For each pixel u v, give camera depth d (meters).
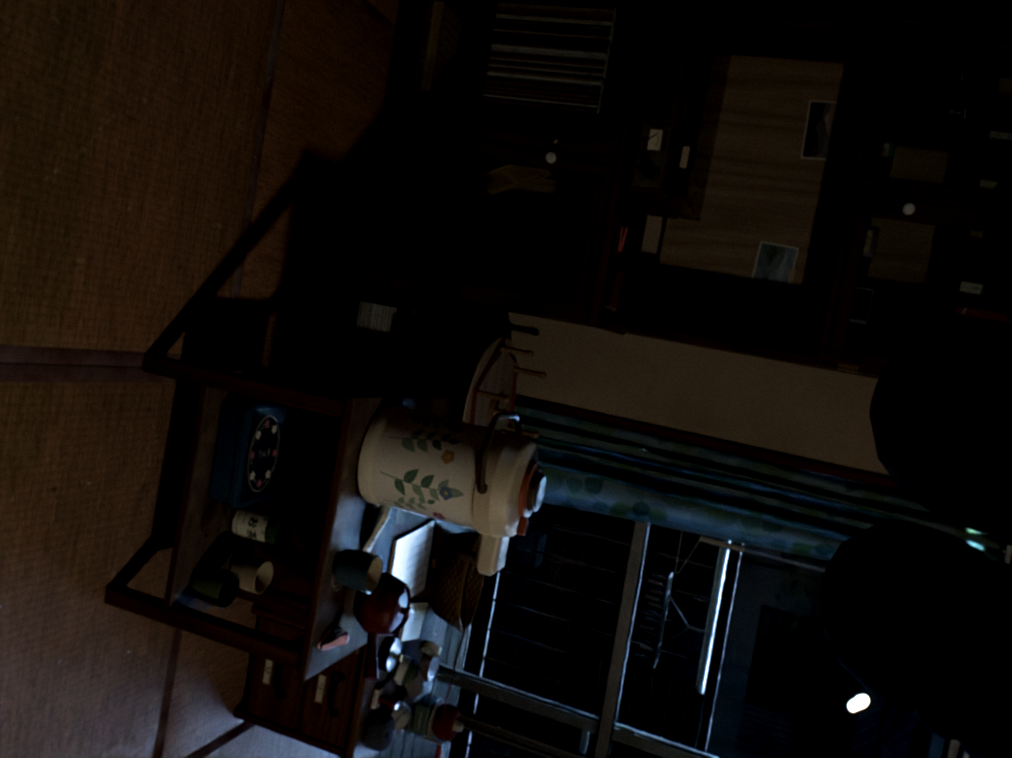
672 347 2.475
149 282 1.666
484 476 1.486
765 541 2.439
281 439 1.785
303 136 2.050
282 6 1.895
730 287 2.392
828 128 2.322
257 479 1.730
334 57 2.115
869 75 2.294
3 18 1.287
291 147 2.013
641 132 2.098
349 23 2.152
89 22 1.434
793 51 2.298
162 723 1.945
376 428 1.585
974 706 0.063
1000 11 2.231
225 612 2.099
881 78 2.046
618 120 2.131
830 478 2.359
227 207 1.839
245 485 1.696
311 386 1.816
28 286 1.415
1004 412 0.053
